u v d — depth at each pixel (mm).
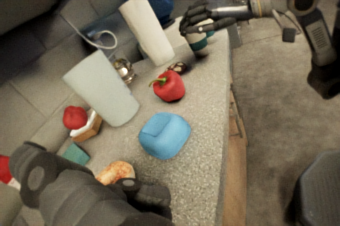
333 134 908
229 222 417
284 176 914
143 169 303
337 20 290
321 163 656
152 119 330
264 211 834
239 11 289
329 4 2151
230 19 302
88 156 411
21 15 389
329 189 562
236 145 660
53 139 551
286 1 248
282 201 821
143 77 666
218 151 257
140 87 602
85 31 724
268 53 1926
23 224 333
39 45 527
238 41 2341
